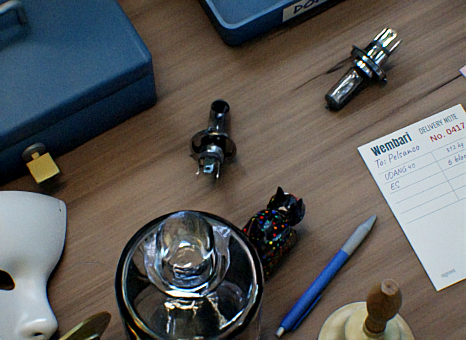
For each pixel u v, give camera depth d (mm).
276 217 1047
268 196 1105
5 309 1030
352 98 1144
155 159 1120
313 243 1087
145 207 1101
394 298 907
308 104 1142
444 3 1185
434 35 1171
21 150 1072
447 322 1058
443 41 1168
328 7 1184
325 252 1083
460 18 1178
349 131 1131
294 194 1106
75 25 1076
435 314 1061
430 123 1132
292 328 1052
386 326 994
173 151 1123
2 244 1036
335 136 1129
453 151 1121
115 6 1084
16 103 1046
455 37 1170
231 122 1135
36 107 1044
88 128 1105
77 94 1050
